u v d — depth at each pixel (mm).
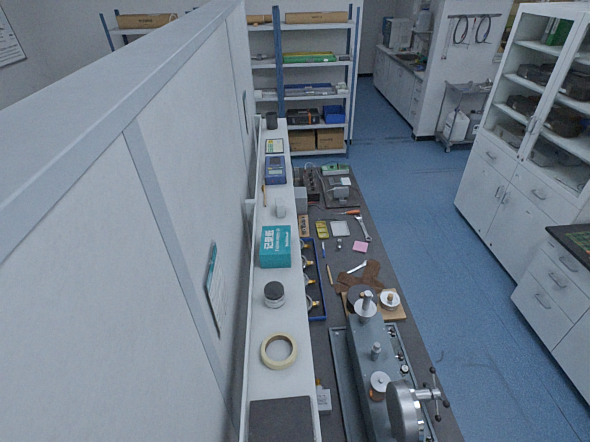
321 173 2507
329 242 1872
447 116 4546
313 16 3554
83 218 306
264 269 1145
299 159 4501
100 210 335
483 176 2956
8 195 221
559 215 2164
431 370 1106
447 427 1110
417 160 4427
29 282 238
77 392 282
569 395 1981
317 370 1275
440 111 4604
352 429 1097
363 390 1091
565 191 2107
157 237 479
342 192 2177
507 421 1873
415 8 6070
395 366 1132
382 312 1464
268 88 4234
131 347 382
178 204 584
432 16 5451
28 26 3621
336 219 2036
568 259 1928
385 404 1033
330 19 3585
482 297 2577
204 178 790
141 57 575
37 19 3602
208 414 694
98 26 3689
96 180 331
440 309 2493
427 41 5442
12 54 3356
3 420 210
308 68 4154
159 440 442
